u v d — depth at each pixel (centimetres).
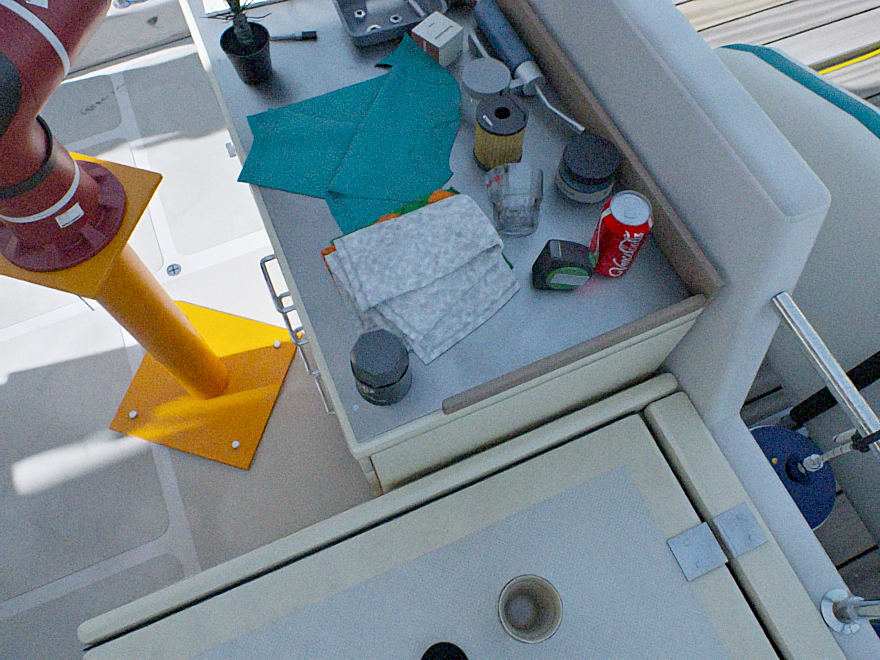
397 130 98.0
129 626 89.4
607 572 91.5
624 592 90.4
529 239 90.7
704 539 93.0
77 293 99.0
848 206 119.0
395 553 92.7
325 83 102.6
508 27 102.0
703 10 231.9
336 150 96.7
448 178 94.7
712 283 81.4
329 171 95.1
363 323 83.9
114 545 156.2
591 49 92.2
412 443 84.4
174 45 224.8
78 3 78.0
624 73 86.9
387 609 89.5
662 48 78.7
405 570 91.6
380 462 86.0
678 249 85.8
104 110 212.5
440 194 89.6
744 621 88.9
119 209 104.0
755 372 93.5
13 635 147.8
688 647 87.4
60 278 100.0
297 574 91.5
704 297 83.6
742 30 227.8
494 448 99.3
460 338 84.0
